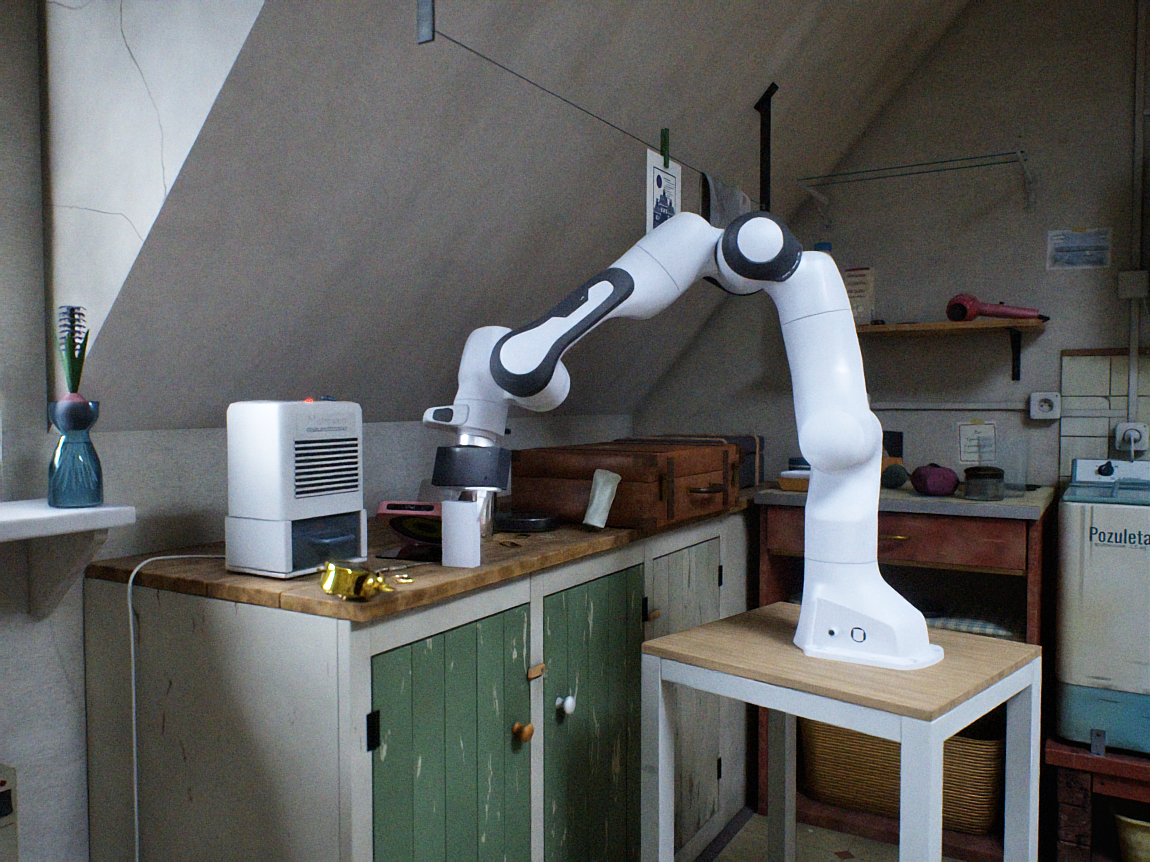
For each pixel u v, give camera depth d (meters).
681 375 3.083
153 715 1.412
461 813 1.410
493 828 1.483
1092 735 2.085
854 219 2.777
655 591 1.989
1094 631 2.076
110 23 1.327
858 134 2.744
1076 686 2.100
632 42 1.718
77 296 1.391
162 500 1.619
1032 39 2.519
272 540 1.343
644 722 1.498
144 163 1.299
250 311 1.551
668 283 1.450
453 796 1.392
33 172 1.418
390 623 1.264
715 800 2.315
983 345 2.607
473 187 1.711
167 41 1.264
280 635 1.262
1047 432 2.532
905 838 1.198
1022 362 2.558
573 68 1.658
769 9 1.946
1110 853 2.186
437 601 1.351
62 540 1.370
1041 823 2.378
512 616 1.519
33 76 1.416
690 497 2.011
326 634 1.217
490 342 1.486
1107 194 2.441
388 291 1.764
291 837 1.265
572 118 1.761
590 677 1.749
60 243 1.409
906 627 1.375
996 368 2.592
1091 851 2.235
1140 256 2.400
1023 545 2.078
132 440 1.568
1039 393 2.504
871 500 1.451
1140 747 2.041
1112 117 2.430
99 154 1.351
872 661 1.366
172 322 1.451
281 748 1.269
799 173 2.660
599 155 1.912
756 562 2.549
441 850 1.370
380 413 2.065
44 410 1.439
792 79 2.231
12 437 1.398
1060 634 2.123
